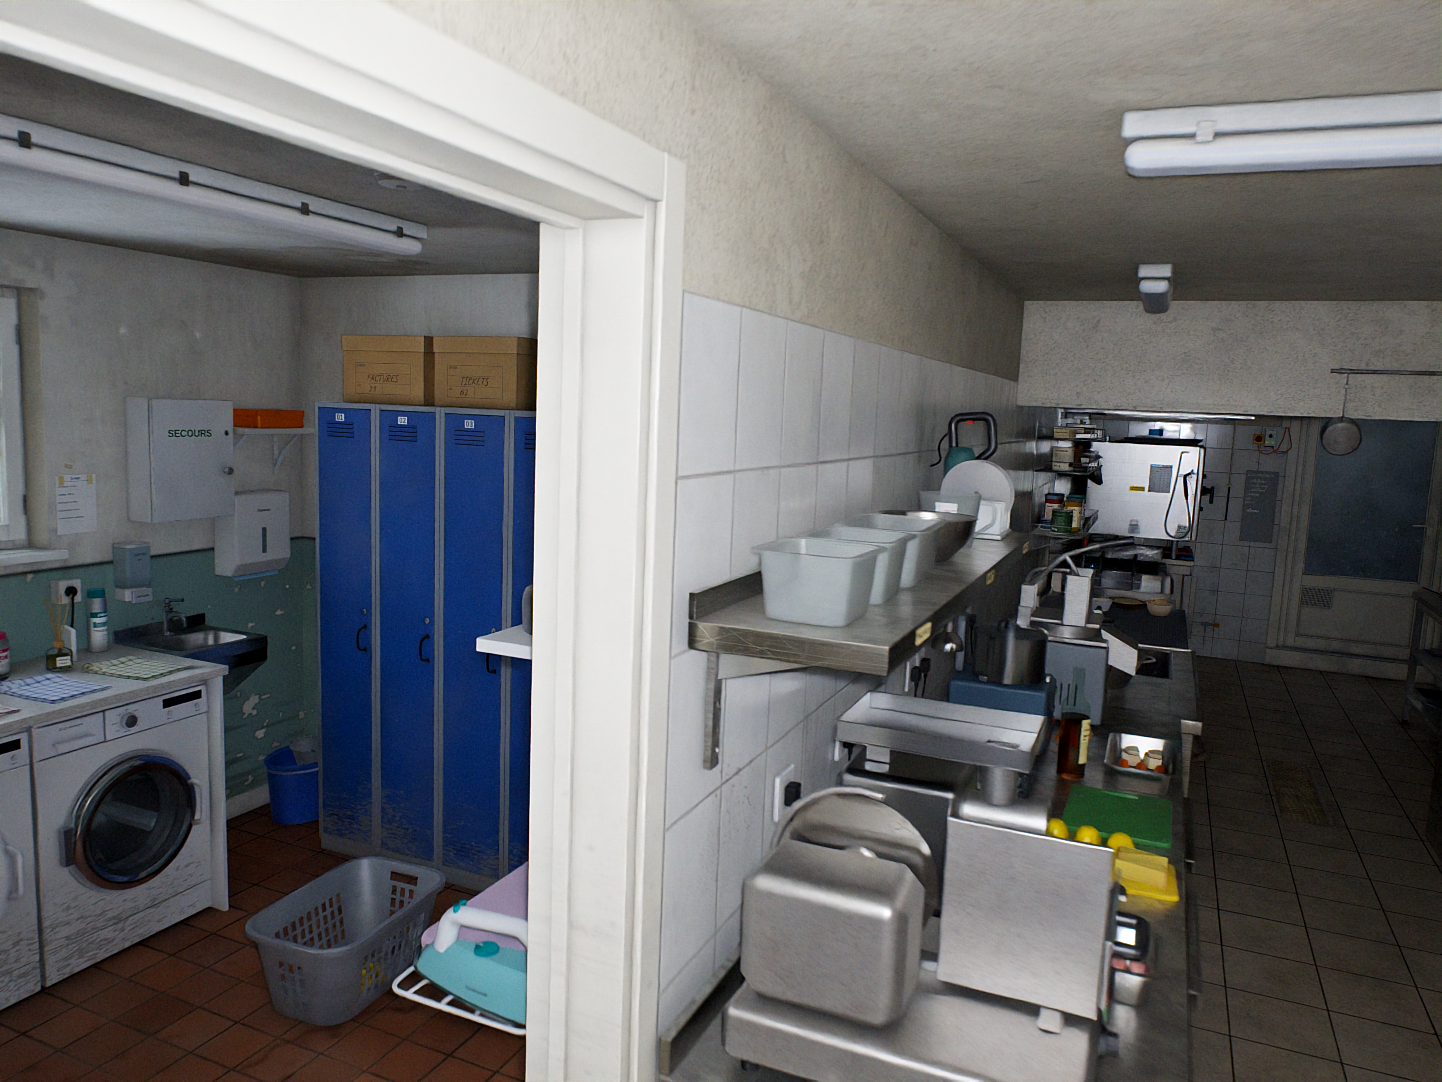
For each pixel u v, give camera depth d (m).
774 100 1.576
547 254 1.295
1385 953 3.639
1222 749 5.891
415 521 3.770
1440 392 3.695
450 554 3.721
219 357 4.142
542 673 1.362
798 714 1.955
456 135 0.907
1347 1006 3.293
